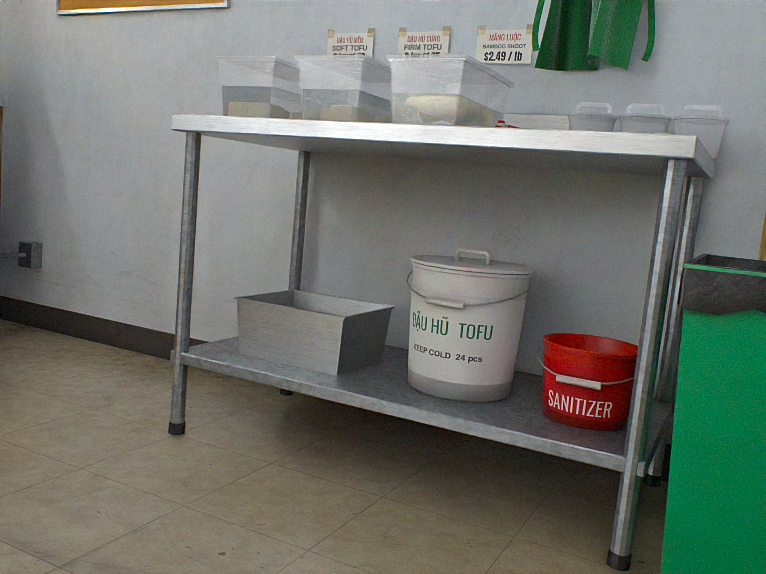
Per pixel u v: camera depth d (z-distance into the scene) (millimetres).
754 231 1750
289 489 1623
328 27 2250
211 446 1840
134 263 2703
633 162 1469
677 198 1300
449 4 2063
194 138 1802
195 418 2042
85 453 1722
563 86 1933
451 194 2102
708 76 1771
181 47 2524
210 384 2390
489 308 1620
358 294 2269
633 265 1884
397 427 2124
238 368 1787
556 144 1360
